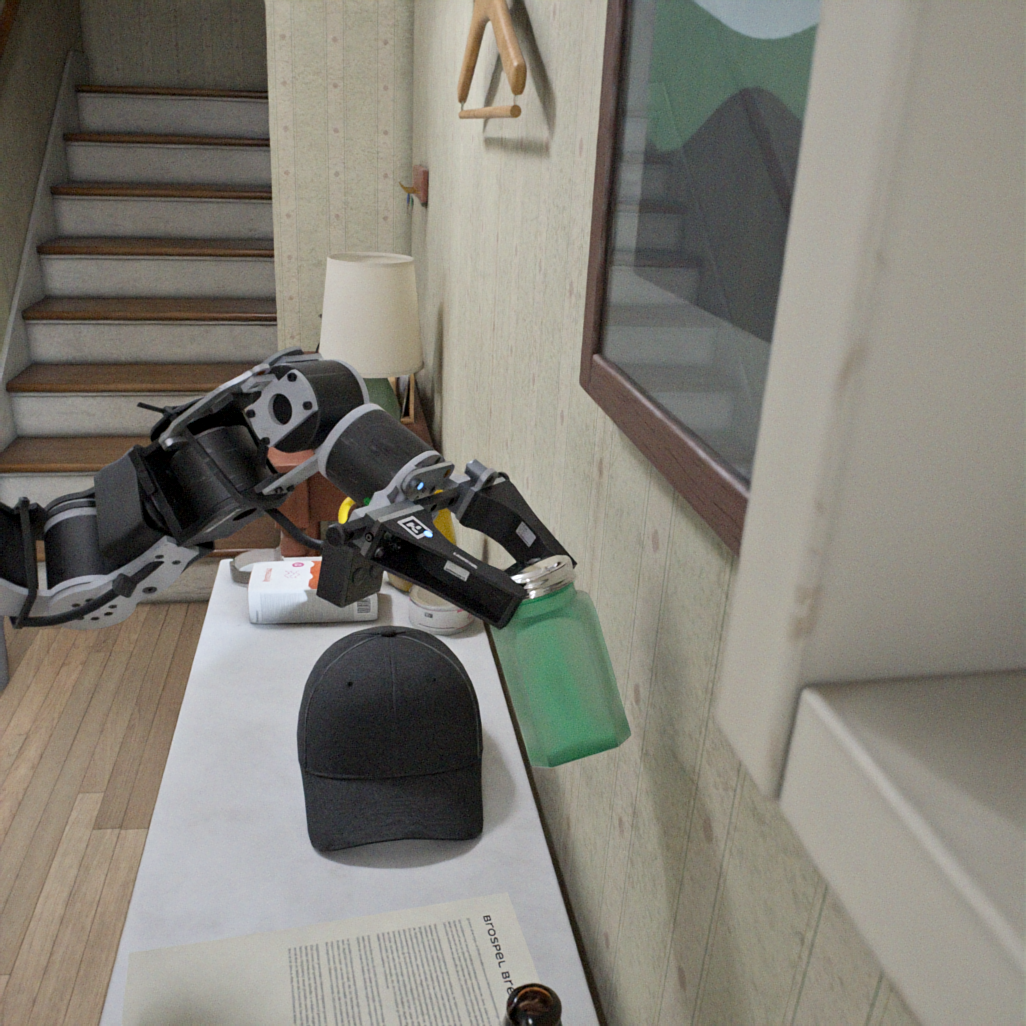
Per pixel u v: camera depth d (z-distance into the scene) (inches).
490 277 46.19
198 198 139.17
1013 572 3.63
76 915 66.63
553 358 32.58
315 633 44.73
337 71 92.40
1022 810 2.95
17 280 122.38
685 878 20.48
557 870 33.58
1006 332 3.22
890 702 3.52
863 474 3.34
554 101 31.54
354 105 93.89
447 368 66.47
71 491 114.00
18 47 122.59
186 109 151.95
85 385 117.84
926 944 2.81
